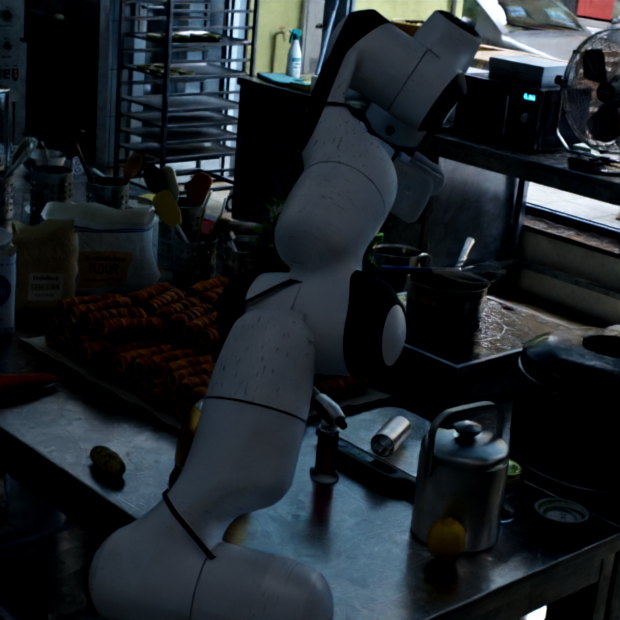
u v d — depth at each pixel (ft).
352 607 6.551
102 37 24.073
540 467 8.141
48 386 8.946
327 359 4.705
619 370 7.904
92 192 12.135
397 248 11.482
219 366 4.496
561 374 7.937
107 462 7.684
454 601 6.692
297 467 8.052
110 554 4.366
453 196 20.276
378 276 4.793
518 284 21.786
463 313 9.754
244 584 4.226
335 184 4.786
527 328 9.963
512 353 9.405
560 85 18.441
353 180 4.818
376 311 4.638
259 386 4.392
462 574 6.964
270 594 4.202
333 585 6.740
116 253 10.724
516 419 8.344
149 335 9.574
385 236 20.588
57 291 10.237
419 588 6.786
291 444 4.430
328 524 7.373
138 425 8.452
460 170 20.211
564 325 10.111
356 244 4.773
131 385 8.959
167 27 23.139
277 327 4.470
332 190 4.766
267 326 4.470
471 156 19.034
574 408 7.890
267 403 4.384
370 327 4.617
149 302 9.577
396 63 5.411
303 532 7.258
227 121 24.738
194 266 11.412
